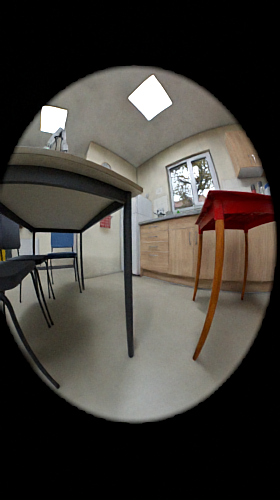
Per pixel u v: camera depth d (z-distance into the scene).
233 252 0.683
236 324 0.305
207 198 0.319
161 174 2.040
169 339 0.459
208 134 0.995
